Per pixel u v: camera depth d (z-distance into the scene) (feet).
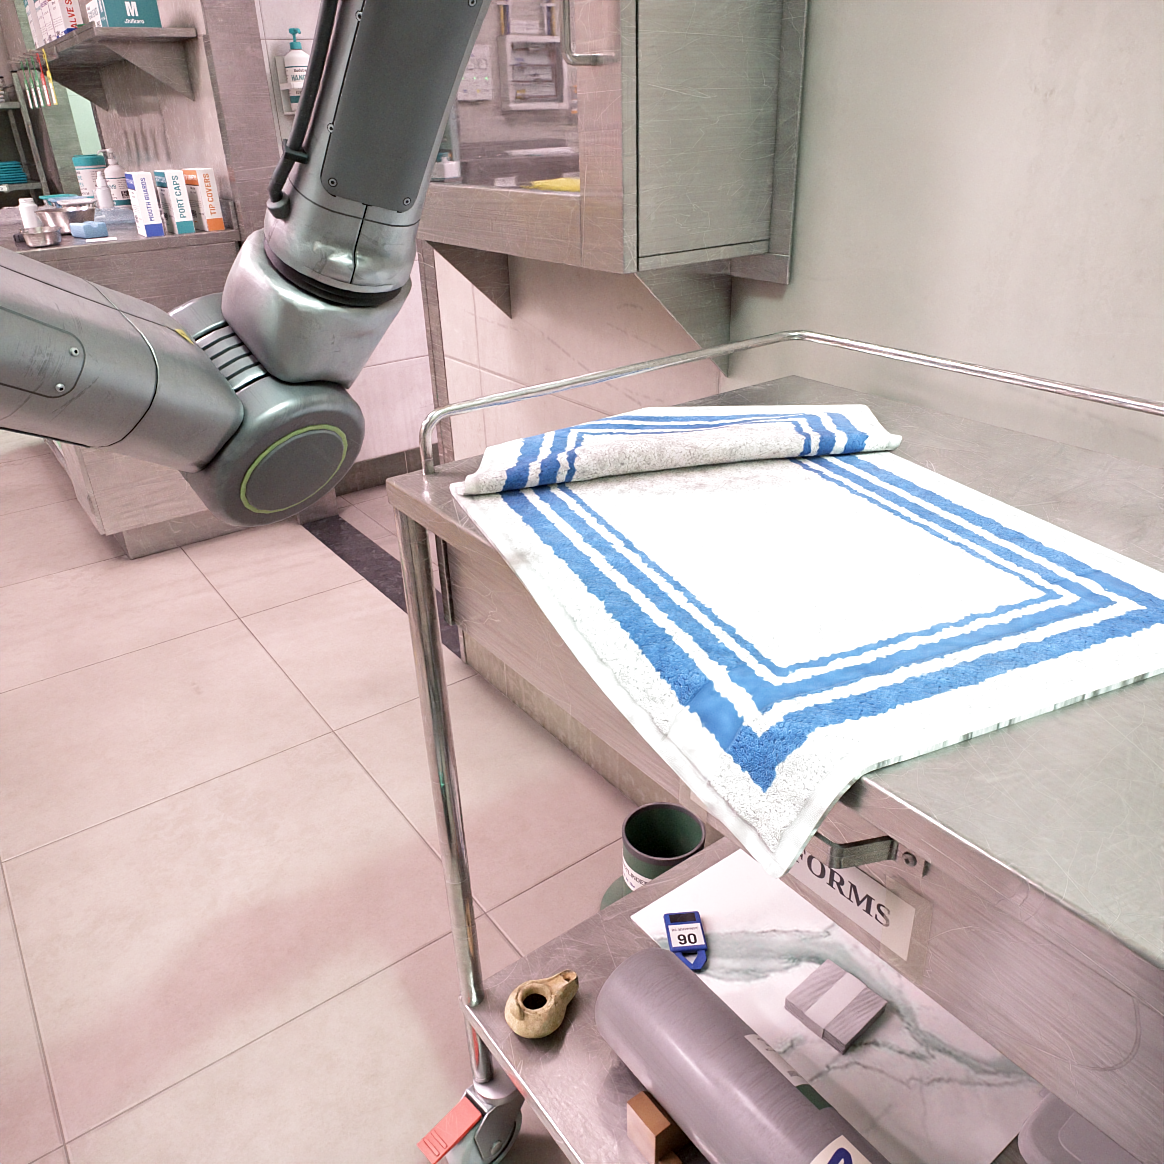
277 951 4.454
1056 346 2.567
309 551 8.597
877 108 2.790
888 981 3.189
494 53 4.411
